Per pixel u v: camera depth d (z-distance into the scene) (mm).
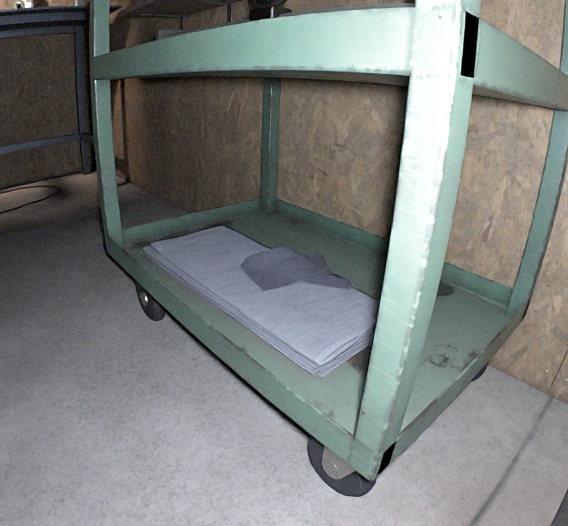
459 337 589
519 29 544
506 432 596
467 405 660
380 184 855
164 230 905
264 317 578
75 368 696
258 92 1062
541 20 511
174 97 1407
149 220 1446
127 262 727
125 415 607
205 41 373
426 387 487
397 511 474
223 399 663
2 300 884
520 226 650
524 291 614
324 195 987
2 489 433
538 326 664
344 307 607
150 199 1688
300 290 651
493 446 570
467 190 709
